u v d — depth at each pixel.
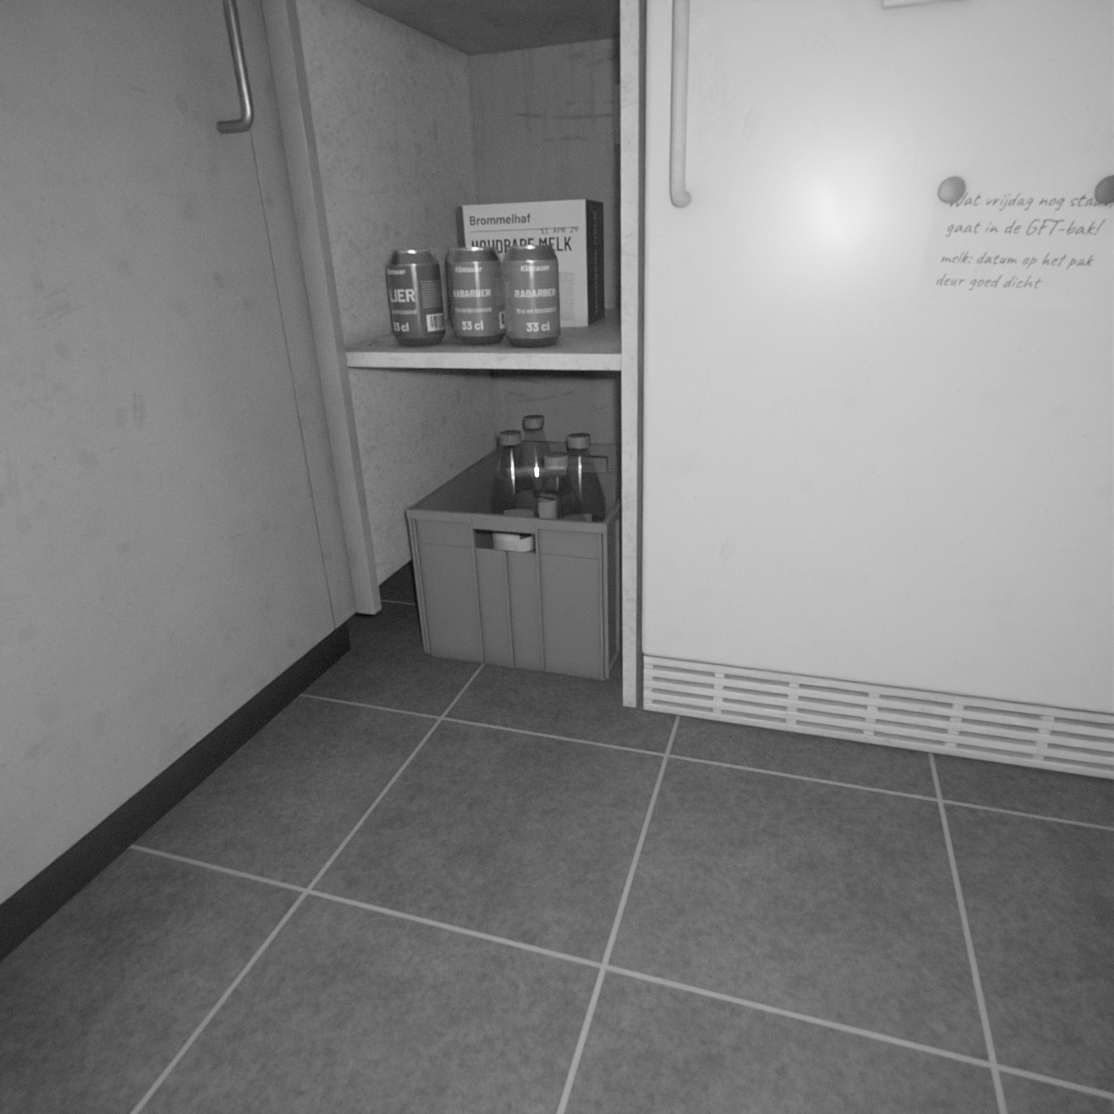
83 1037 0.613
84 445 0.644
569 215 1.062
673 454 0.836
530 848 0.785
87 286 0.634
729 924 0.690
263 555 0.874
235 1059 0.592
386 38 1.055
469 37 1.180
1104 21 0.596
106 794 0.696
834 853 0.763
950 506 0.768
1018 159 0.645
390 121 1.082
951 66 0.636
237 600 0.839
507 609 1.076
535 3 1.023
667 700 0.982
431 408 1.276
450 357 0.913
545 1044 0.594
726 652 0.909
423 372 1.239
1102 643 0.773
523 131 1.318
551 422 1.507
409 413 1.207
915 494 0.774
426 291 0.947
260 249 0.826
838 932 0.678
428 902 0.726
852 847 0.770
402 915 0.714
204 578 0.789
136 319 0.683
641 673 1.028
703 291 0.763
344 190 0.993
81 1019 0.628
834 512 0.806
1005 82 0.629
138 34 0.659
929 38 0.633
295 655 0.947
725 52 0.681
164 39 0.685
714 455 0.823
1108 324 0.670
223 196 0.768
